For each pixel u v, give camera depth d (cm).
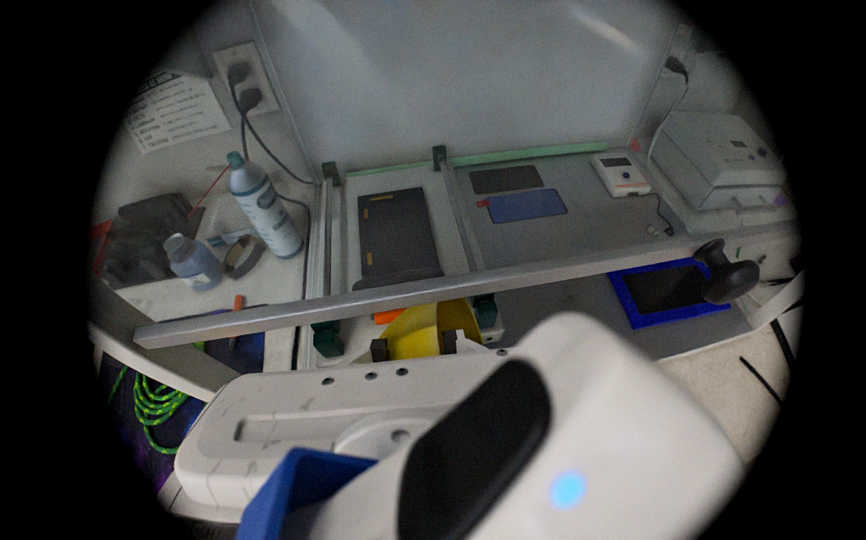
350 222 49.8
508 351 16.1
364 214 49.4
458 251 46.2
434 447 5.3
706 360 43.1
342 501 5.6
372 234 47.2
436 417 10.4
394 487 5.2
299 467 6.4
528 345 5.3
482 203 57.6
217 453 10.5
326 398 13.7
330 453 6.5
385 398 13.4
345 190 53.9
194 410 40.4
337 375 15.3
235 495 9.6
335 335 35.6
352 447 10.2
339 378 15.1
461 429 5.1
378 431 10.1
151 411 38.7
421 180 54.9
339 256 46.1
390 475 5.5
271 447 10.9
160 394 41.4
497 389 5.0
